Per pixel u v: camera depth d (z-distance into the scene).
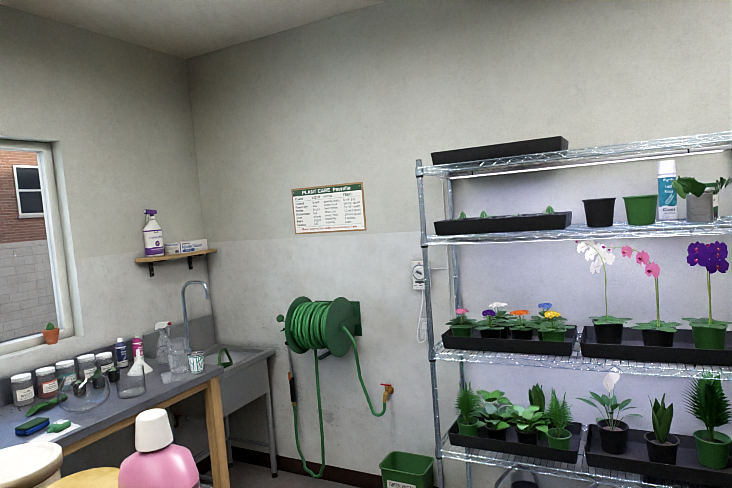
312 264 2.952
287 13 2.640
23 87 2.354
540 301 2.376
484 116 2.409
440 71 2.485
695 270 2.077
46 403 2.151
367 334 2.828
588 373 2.310
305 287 2.992
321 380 3.007
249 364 2.897
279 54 2.912
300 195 2.937
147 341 2.875
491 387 2.529
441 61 2.478
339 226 2.836
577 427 2.221
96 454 2.606
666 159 2.084
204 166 3.268
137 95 2.910
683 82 2.030
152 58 3.013
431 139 2.542
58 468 0.496
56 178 2.542
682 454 1.993
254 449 3.315
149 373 2.516
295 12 2.636
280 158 2.984
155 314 2.963
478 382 2.558
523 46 2.296
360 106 2.707
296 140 2.918
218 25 2.729
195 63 3.214
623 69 2.122
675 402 2.159
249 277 3.185
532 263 2.375
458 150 2.111
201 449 3.242
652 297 2.159
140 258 2.833
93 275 2.627
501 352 2.220
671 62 2.042
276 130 2.976
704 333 1.840
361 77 2.686
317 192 2.881
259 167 3.062
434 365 2.177
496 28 2.342
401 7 2.544
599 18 2.144
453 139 2.490
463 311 2.200
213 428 2.515
